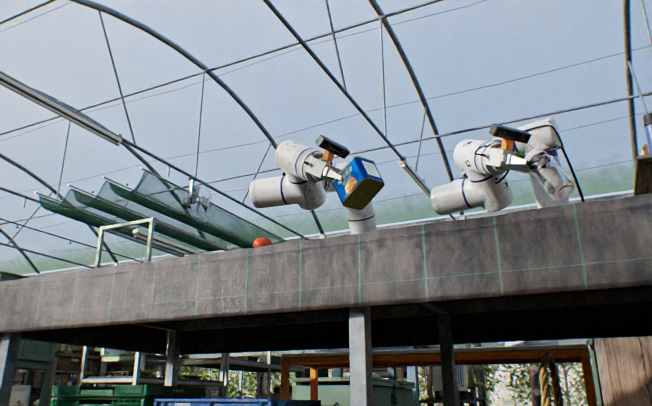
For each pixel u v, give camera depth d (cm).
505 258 113.9
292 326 233.0
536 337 189.8
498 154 154.7
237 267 143.5
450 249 119.6
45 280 175.4
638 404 267.4
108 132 459.7
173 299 149.8
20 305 177.2
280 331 234.9
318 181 174.9
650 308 177.4
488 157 158.4
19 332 183.2
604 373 277.8
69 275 171.3
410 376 424.5
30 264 1054.9
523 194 686.9
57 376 921.5
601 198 607.6
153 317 151.1
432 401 551.3
